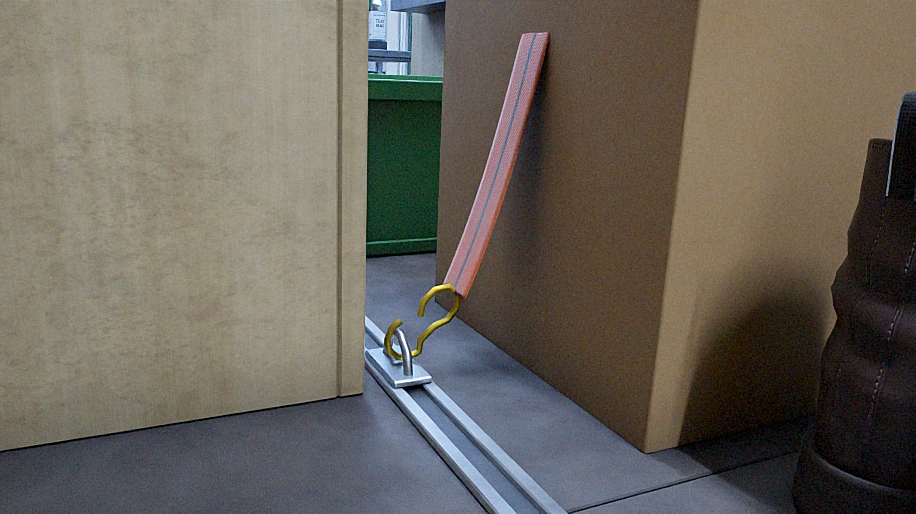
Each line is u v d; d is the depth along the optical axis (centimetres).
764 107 38.0
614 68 40.5
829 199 42.1
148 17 35.7
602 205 42.4
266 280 41.6
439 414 43.9
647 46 38.0
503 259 53.9
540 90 47.6
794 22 37.4
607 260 42.4
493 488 35.5
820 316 44.4
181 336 40.3
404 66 978.7
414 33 212.3
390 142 79.2
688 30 35.2
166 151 37.6
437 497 35.5
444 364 51.9
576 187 44.7
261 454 38.7
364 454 39.2
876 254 31.0
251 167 39.7
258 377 42.9
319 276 43.0
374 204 80.3
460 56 58.0
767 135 38.6
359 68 41.0
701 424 42.0
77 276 37.2
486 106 54.6
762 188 39.4
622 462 39.6
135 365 39.6
